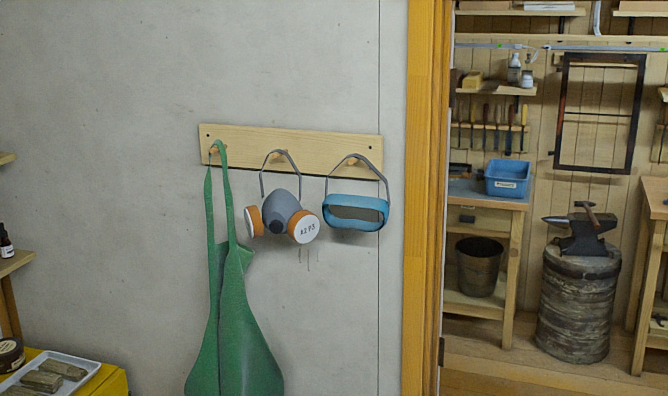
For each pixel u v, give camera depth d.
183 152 1.655
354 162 1.423
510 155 3.519
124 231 1.809
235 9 1.476
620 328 3.680
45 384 1.824
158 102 1.629
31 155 1.827
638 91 3.226
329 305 1.665
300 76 1.479
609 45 3.248
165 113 1.633
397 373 1.667
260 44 1.485
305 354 1.745
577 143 3.458
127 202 1.770
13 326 2.095
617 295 3.664
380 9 1.369
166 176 1.698
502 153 3.608
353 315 1.651
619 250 3.348
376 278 1.592
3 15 1.696
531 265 3.773
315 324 1.700
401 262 1.555
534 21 3.325
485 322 3.774
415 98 1.392
